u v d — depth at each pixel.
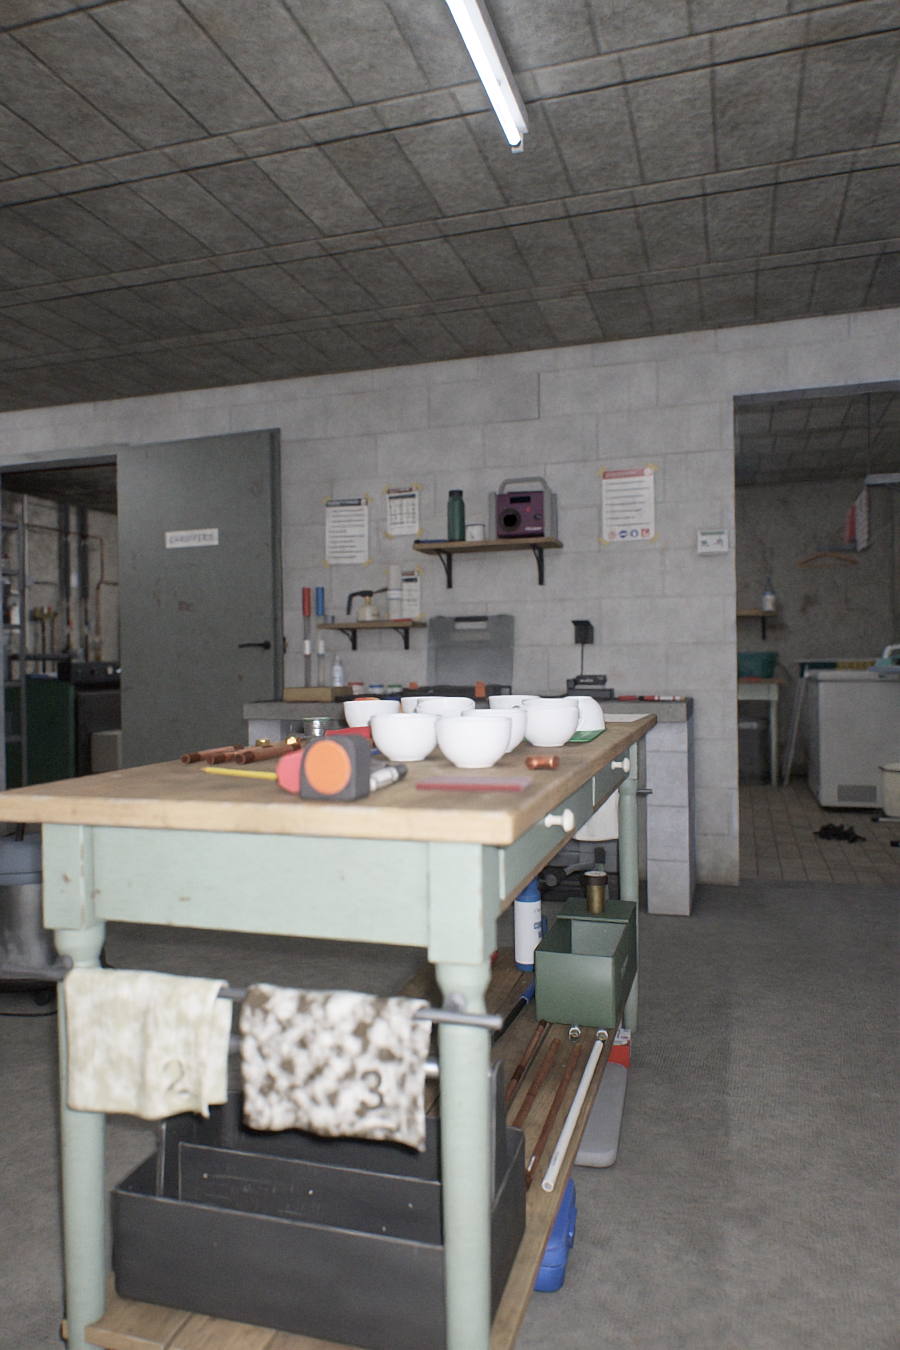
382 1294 1.001
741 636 7.226
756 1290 1.354
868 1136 1.783
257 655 4.236
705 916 3.317
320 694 3.798
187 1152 1.219
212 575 4.322
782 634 7.133
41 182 2.547
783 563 7.127
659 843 3.344
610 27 1.955
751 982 2.637
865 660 6.399
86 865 1.040
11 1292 1.372
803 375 3.662
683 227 2.867
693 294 3.397
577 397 3.931
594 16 1.921
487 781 1.005
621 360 3.876
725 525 3.757
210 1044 0.967
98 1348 1.062
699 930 3.147
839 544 6.997
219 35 1.963
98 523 7.965
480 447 4.063
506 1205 1.108
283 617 4.356
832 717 5.469
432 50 2.021
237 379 4.331
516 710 1.448
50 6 1.870
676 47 2.022
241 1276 1.049
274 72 2.088
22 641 5.393
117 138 2.340
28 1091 2.023
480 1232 0.913
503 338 3.831
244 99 2.186
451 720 1.270
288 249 2.981
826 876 3.894
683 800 3.317
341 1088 0.888
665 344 3.819
